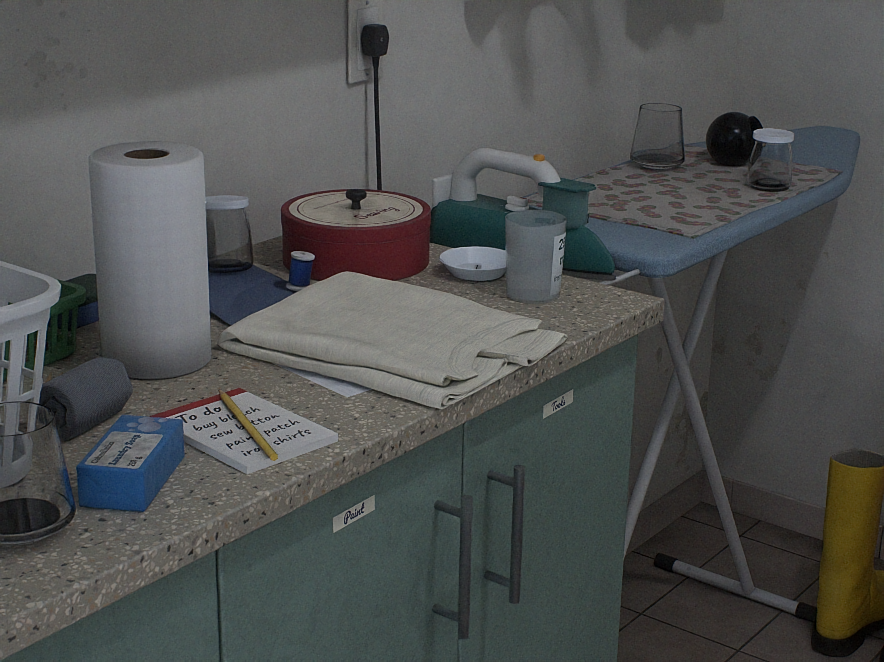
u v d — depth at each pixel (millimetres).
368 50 2049
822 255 2962
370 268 1826
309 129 2024
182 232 1495
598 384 1766
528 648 1773
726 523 2716
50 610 1127
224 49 1868
